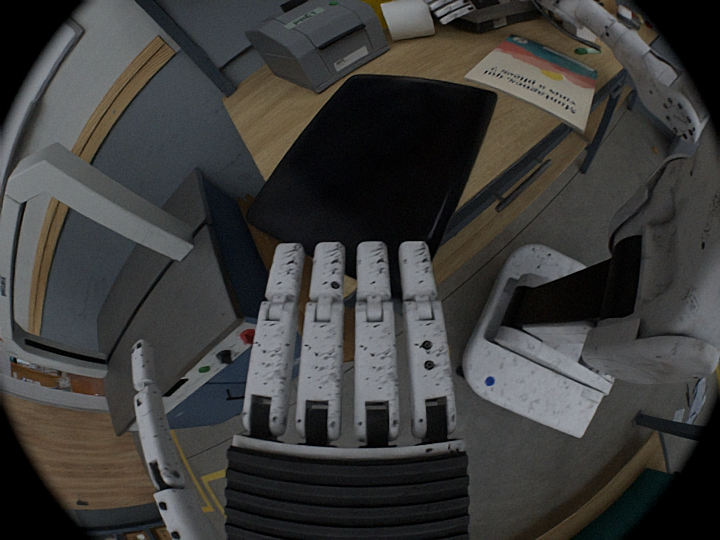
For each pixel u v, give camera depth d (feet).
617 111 3.239
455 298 3.650
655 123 2.587
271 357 0.298
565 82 0.901
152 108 1.703
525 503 2.147
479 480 2.619
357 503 0.171
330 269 0.380
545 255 2.260
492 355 2.184
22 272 1.208
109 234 2.281
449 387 0.270
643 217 0.574
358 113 1.145
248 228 2.915
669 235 0.416
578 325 0.998
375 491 0.176
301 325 2.267
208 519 3.510
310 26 1.097
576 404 1.678
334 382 0.280
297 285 0.380
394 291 0.843
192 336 1.647
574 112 0.841
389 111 1.086
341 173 1.049
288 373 0.304
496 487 2.471
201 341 1.601
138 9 0.720
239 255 2.257
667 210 0.406
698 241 0.192
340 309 0.344
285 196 1.115
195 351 1.597
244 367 2.377
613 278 0.749
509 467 2.536
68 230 1.722
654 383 0.449
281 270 0.381
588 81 0.845
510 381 2.040
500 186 0.996
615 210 2.970
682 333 0.232
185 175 2.570
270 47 1.266
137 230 1.443
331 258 0.392
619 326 0.558
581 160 3.438
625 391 2.117
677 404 1.275
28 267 1.299
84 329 2.724
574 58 0.948
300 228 1.032
